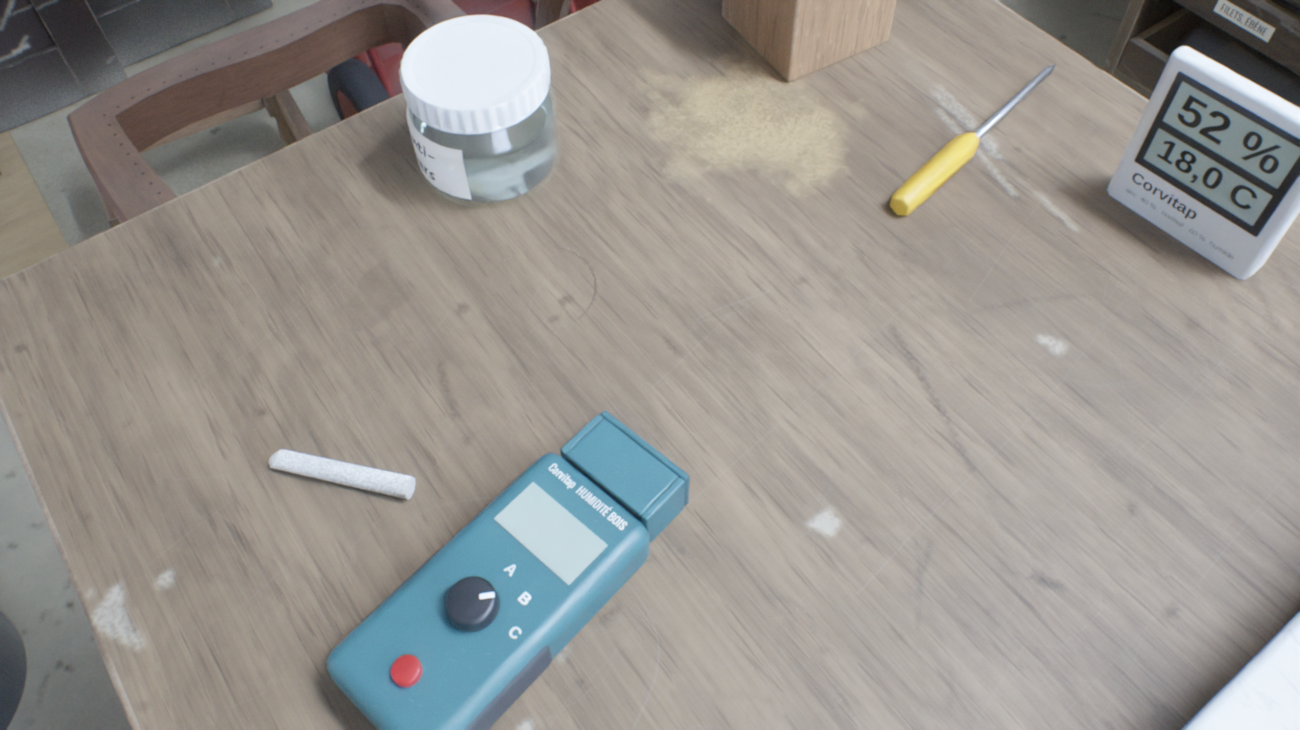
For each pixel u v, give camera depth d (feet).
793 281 1.861
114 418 1.727
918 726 1.407
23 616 4.120
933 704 1.423
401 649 1.386
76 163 5.608
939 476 1.626
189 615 1.524
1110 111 2.095
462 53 1.873
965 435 1.668
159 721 1.436
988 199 1.964
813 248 1.905
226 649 1.493
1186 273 1.849
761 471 1.639
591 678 1.456
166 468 1.669
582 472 1.560
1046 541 1.559
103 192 3.383
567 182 2.018
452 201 1.996
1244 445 1.645
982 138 2.060
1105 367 1.737
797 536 1.573
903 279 1.857
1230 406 1.687
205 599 1.538
